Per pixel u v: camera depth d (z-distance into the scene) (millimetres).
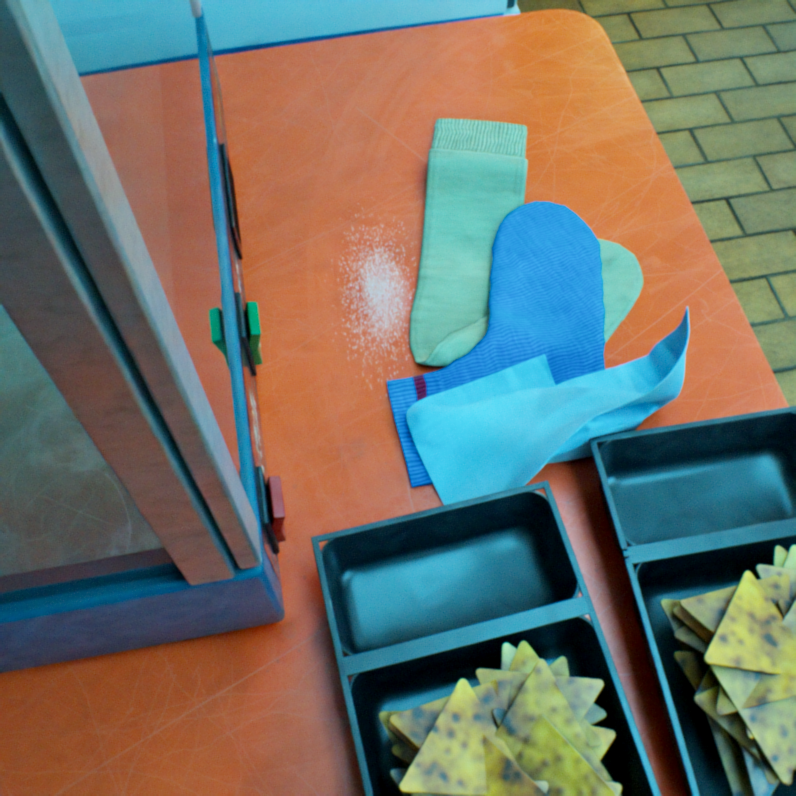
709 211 1779
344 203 603
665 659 438
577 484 491
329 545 439
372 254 579
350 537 442
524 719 378
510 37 692
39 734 425
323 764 417
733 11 2118
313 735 424
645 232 585
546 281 558
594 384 519
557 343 523
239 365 437
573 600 420
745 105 1941
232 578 380
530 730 377
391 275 569
